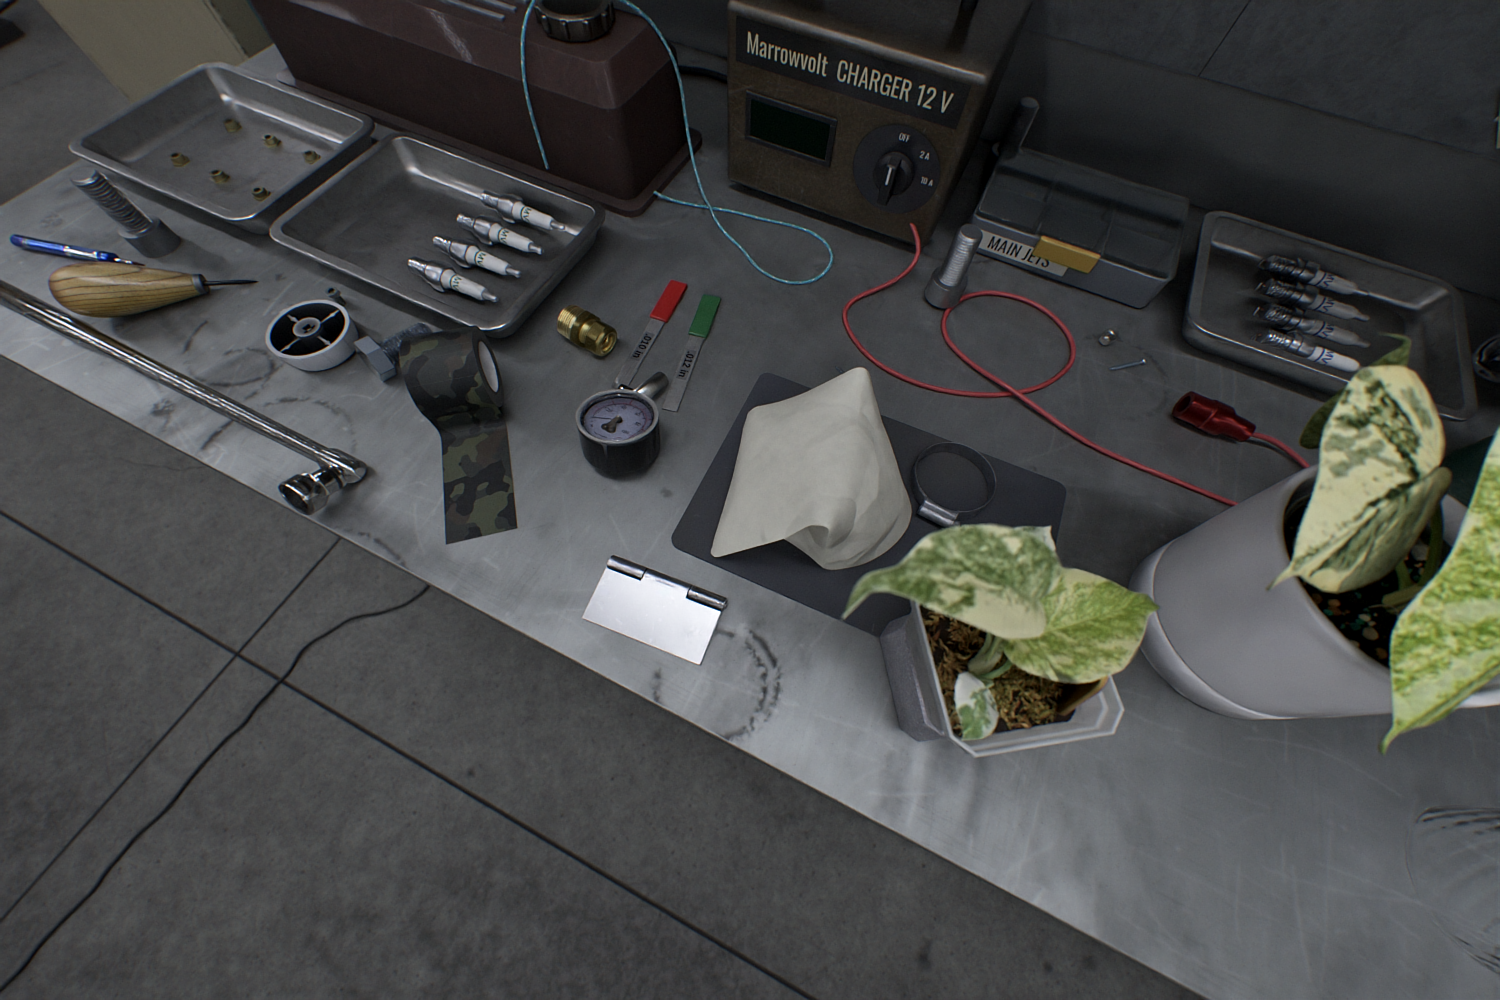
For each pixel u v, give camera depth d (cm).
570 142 49.3
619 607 35.3
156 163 52.2
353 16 49.1
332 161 49.8
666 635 34.7
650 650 34.8
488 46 46.3
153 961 96.0
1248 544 28.4
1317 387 45.2
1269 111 48.0
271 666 117.7
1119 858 30.8
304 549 129.1
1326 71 44.1
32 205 49.7
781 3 41.0
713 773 112.0
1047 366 46.1
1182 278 51.3
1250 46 44.8
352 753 111.1
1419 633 20.2
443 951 98.1
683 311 47.2
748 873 104.9
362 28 49.4
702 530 38.2
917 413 43.5
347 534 37.4
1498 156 43.8
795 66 42.4
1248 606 28.1
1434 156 45.9
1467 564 19.8
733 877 104.5
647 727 115.3
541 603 35.8
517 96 47.9
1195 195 55.2
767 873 105.0
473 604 35.6
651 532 38.3
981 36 40.0
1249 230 50.8
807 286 49.0
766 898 103.3
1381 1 40.2
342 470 37.7
